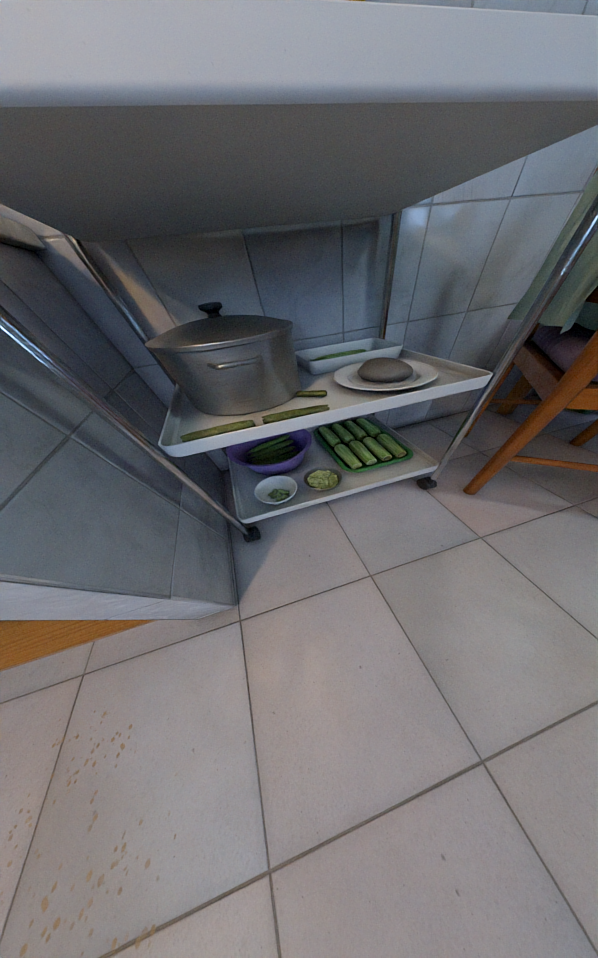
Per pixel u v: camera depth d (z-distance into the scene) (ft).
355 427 2.475
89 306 1.422
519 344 1.107
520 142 0.719
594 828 0.909
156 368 1.807
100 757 1.184
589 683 1.210
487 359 2.790
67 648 1.378
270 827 0.981
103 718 1.296
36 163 0.520
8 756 1.220
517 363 1.911
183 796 1.065
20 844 1.011
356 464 2.025
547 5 1.074
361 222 1.481
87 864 0.959
